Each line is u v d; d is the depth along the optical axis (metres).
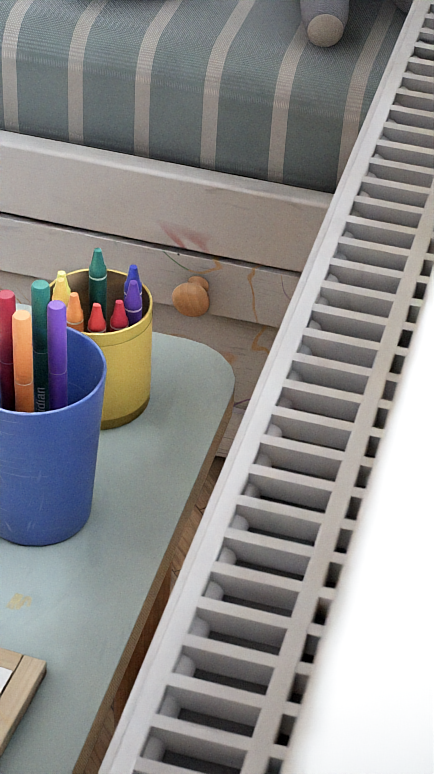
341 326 0.542
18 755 0.749
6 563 0.842
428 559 0.281
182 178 1.373
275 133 1.354
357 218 0.585
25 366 0.787
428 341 0.329
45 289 0.790
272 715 0.409
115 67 1.358
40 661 0.780
